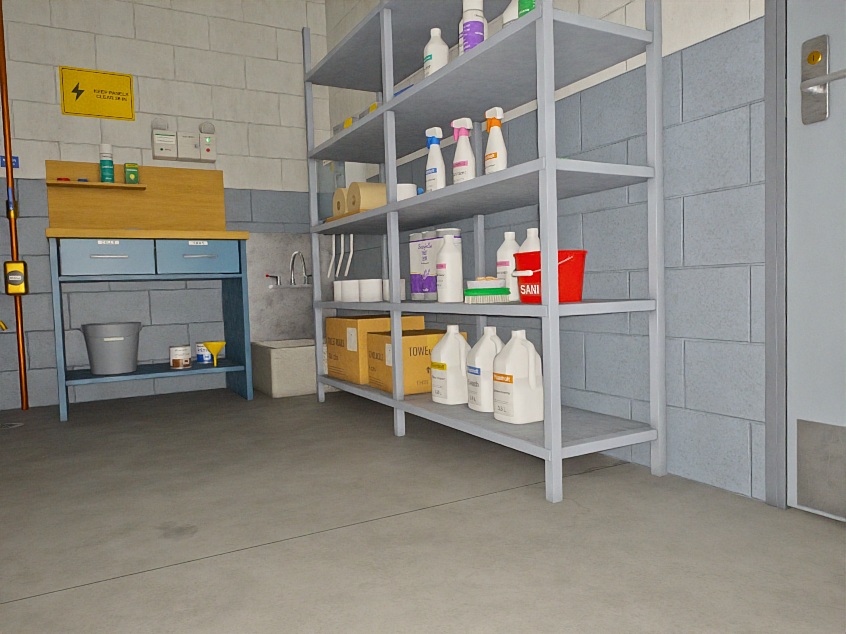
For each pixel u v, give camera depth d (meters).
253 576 1.281
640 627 1.048
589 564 1.288
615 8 1.959
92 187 3.453
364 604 1.153
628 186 1.952
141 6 3.577
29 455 2.334
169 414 3.054
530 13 1.624
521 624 1.069
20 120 3.315
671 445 1.861
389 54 2.388
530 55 1.860
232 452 2.286
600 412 2.110
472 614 1.106
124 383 3.597
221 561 1.357
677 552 1.332
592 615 1.091
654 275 1.825
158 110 3.638
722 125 1.661
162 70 3.641
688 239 1.771
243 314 3.362
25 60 3.318
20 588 1.260
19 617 1.145
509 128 2.461
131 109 3.566
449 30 2.595
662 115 1.807
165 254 3.146
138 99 3.585
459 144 2.189
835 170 1.412
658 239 1.815
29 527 1.596
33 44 3.333
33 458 2.288
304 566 1.320
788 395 1.534
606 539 1.411
